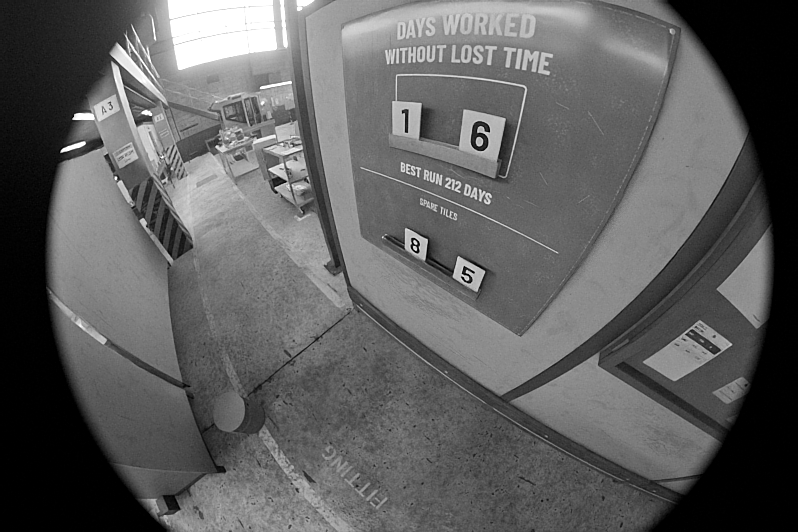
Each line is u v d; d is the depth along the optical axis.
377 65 0.450
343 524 0.695
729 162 0.106
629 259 0.329
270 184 3.432
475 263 0.633
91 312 0.458
